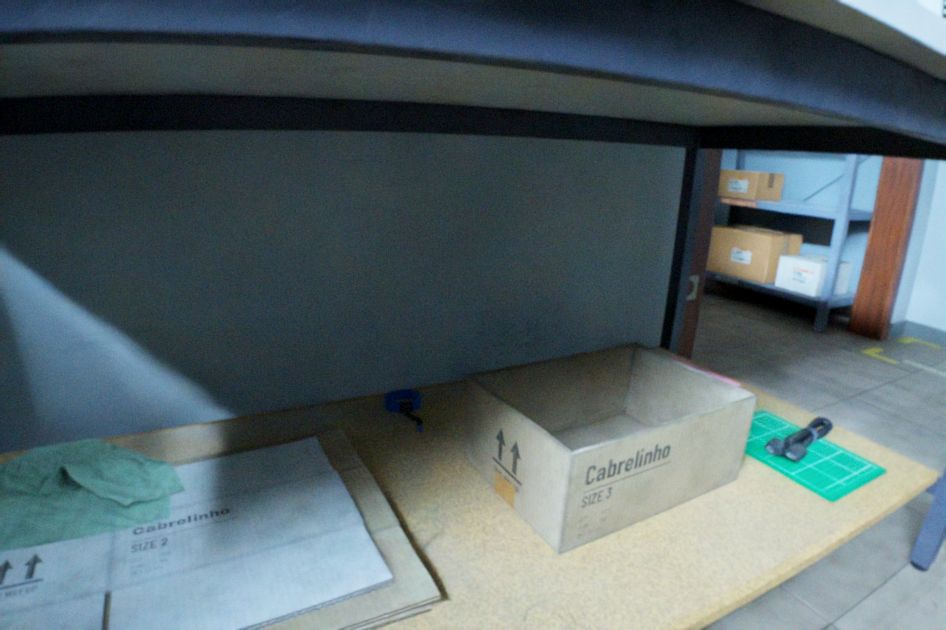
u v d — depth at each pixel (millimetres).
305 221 910
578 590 547
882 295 1887
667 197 1233
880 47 306
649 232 1241
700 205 1271
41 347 793
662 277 1304
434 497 705
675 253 1216
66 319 798
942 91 367
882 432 1227
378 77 586
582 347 1260
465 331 1110
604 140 1019
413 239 1002
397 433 869
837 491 698
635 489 626
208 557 550
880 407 1364
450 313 1083
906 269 1881
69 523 586
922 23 272
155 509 621
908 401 1397
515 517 666
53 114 651
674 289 1232
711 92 274
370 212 952
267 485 681
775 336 1964
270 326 939
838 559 815
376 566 545
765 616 713
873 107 328
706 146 1103
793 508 671
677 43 245
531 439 621
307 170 885
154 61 456
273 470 714
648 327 1335
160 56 435
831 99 306
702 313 2252
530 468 630
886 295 1873
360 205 941
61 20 148
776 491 709
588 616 513
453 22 199
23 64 422
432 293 1052
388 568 555
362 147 911
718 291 2654
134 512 614
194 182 819
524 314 1160
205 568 534
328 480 695
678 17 240
